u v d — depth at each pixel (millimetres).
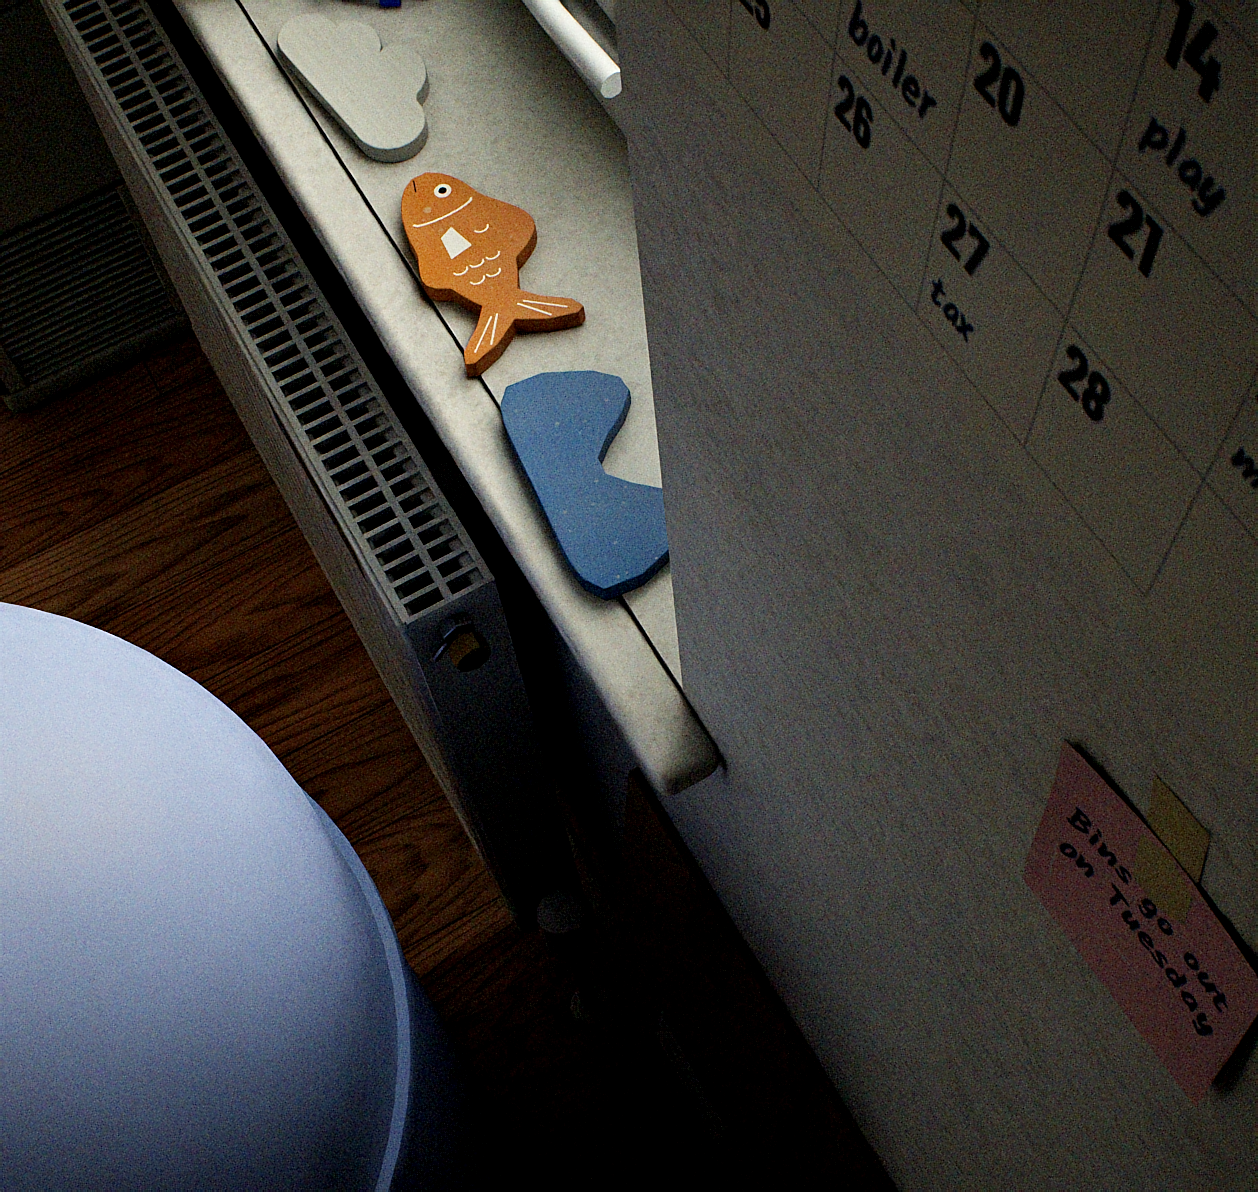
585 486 895
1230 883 382
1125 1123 533
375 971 913
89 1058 702
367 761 1863
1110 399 309
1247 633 303
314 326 1194
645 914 1226
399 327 970
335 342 1169
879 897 685
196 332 1877
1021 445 346
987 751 486
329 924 837
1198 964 414
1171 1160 510
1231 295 265
